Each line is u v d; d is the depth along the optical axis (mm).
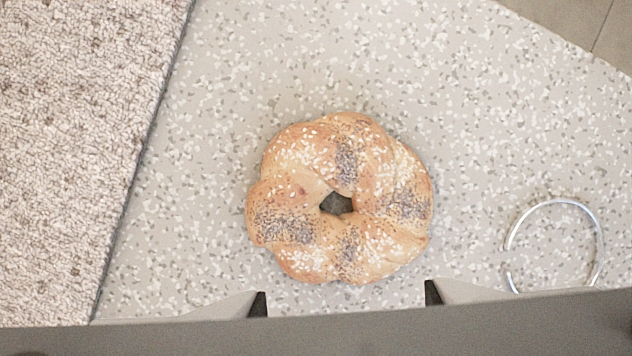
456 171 304
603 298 69
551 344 58
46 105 283
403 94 296
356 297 316
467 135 301
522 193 307
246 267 311
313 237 281
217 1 286
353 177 277
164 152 299
